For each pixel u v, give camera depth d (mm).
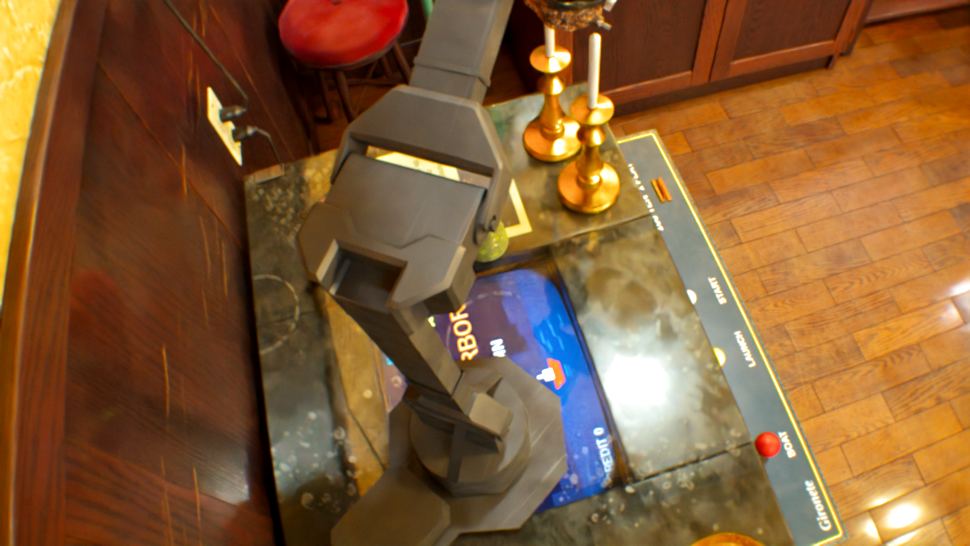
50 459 371
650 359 781
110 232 553
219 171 909
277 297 867
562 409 800
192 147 812
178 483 552
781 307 1467
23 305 386
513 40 1853
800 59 1689
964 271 1461
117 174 591
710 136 1711
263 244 910
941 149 1633
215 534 584
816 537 742
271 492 768
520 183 916
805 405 1357
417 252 342
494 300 878
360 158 377
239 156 1021
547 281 889
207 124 903
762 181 1631
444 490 716
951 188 1573
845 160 1641
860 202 1577
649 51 1539
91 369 468
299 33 1403
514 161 935
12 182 429
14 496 328
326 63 1410
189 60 884
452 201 357
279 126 1372
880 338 1408
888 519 1227
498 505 703
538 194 905
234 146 1000
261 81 1304
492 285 891
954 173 1593
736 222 1582
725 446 724
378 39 1400
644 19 1443
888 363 1379
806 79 1782
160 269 639
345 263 365
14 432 345
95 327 489
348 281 362
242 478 696
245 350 826
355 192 367
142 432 517
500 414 589
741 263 1529
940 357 1371
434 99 360
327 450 764
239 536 635
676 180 998
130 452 489
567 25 618
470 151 355
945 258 1482
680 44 1542
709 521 688
